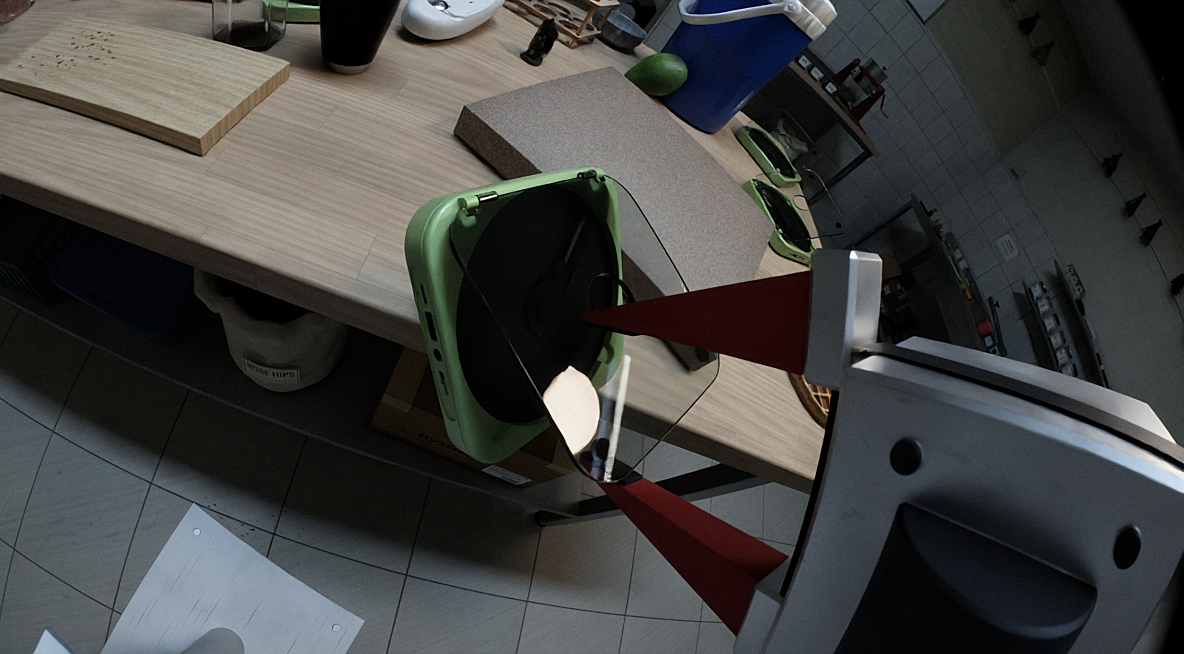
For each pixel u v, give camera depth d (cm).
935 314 222.2
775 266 51.6
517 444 23.1
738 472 58.5
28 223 71.4
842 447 6.4
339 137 33.1
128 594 73.9
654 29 211.4
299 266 27.6
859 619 5.2
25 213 71.6
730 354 10.9
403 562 101.5
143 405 91.4
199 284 56.4
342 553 97.3
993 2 72.0
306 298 29.3
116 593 72.8
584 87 43.8
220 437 96.6
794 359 9.0
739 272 40.0
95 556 73.6
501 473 88.8
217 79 28.9
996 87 117.7
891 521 5.4
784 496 157.8
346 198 31.0
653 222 37.2
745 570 10.9
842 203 268.7
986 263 177.4
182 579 79.9
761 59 45.1
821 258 7.7
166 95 26.6
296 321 60.1
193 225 25.8
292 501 97.7
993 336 150.9
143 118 25.1
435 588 101.6
